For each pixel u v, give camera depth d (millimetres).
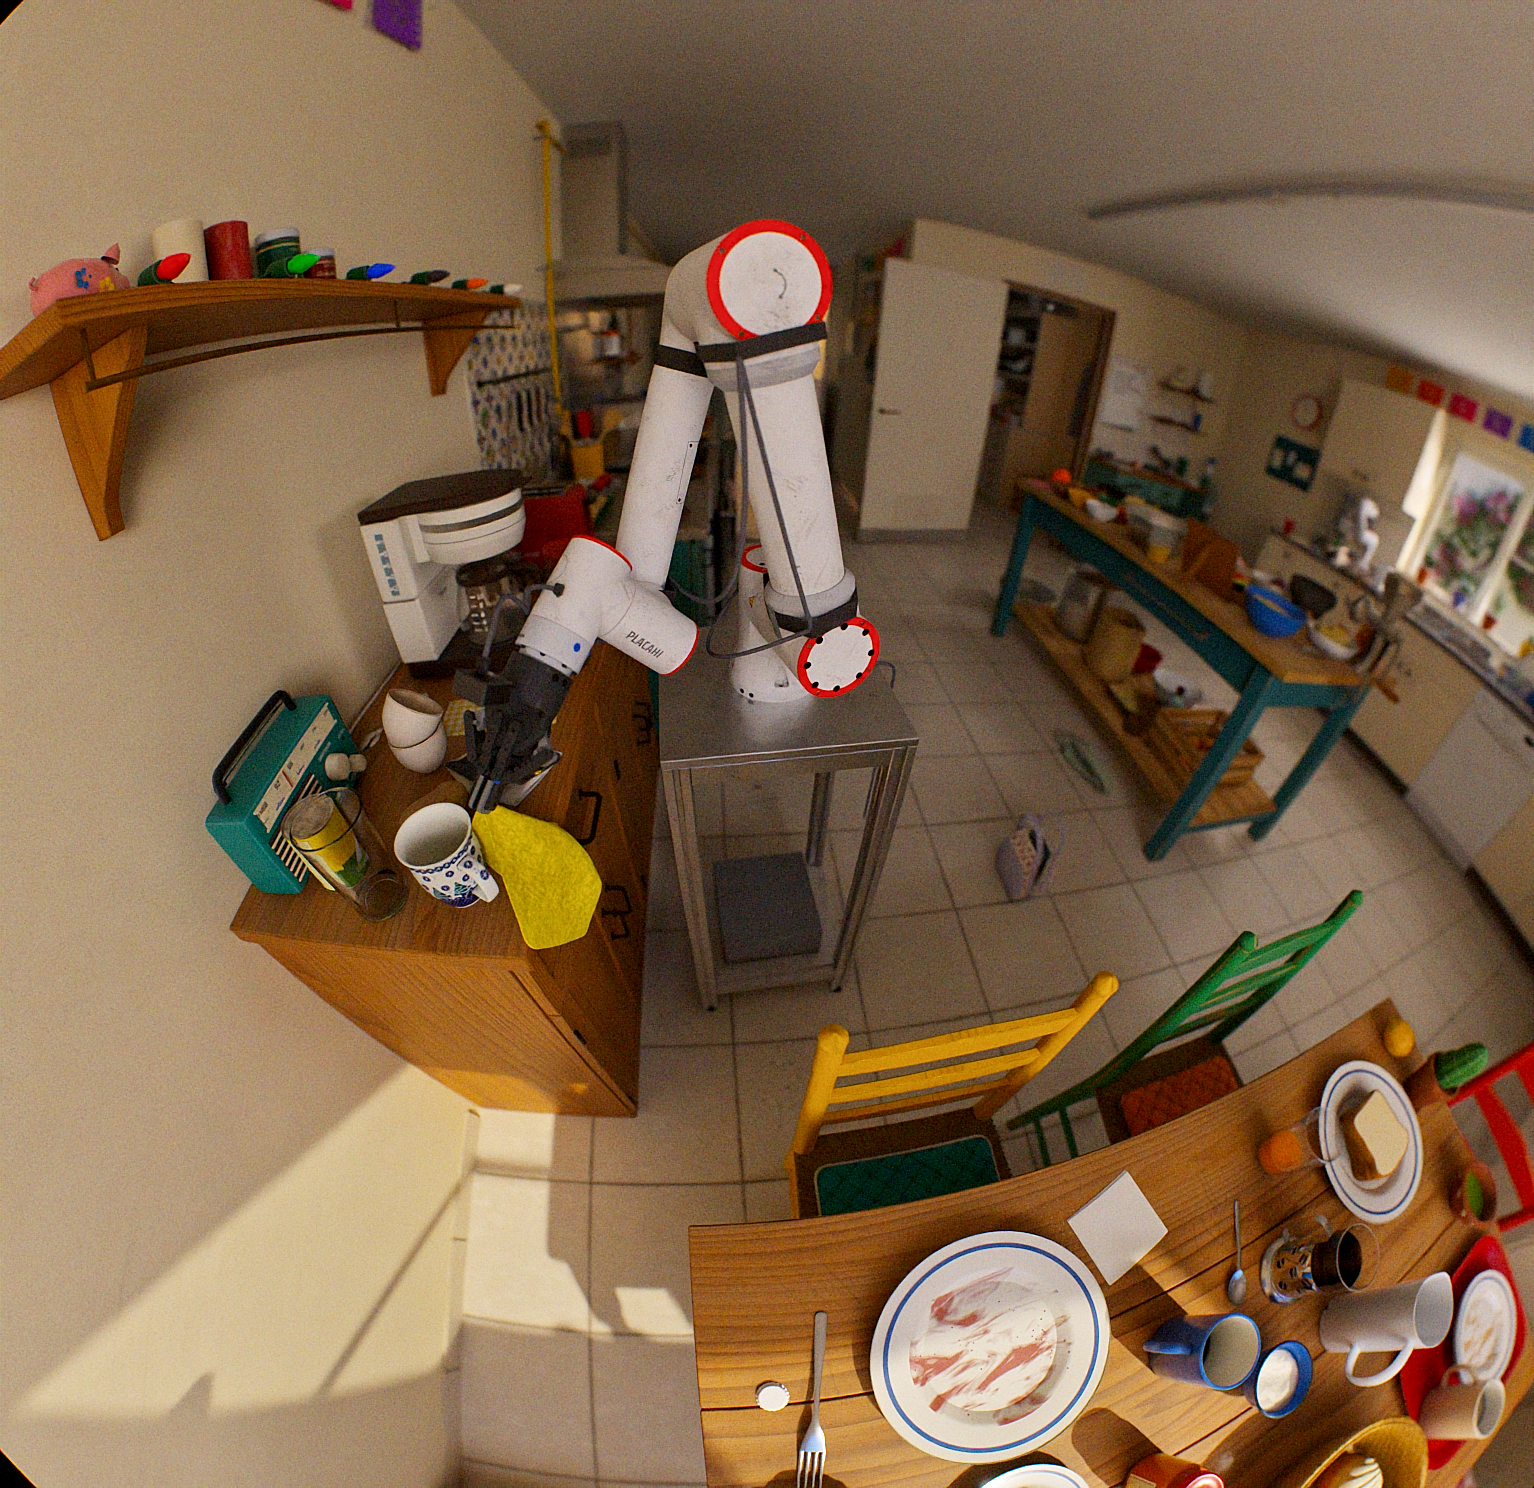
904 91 1022
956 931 1532
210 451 403
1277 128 551
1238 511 3581
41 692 220
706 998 1259
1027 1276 364
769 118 1309
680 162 1769
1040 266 2785
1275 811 1691
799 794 1950
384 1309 473
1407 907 1456
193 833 421
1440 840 1722
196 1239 240
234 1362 179
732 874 1371
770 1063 1220
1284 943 560
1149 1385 246
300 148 330
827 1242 415
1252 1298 287
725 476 3020
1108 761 2163
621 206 1548
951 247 2723
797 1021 1311
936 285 2798
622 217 1596
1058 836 1829
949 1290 363
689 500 1685
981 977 1413
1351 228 800
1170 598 1602
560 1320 697
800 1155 711
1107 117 879
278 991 525
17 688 192
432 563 811
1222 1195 397
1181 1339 252
